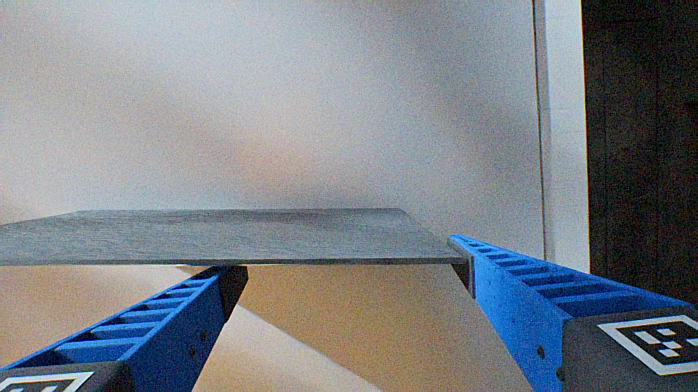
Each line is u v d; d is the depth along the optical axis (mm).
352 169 272
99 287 280
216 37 260
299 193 273
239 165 270
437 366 290
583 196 279
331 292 282
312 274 280
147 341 81
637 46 1090
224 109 266
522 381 293
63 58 260
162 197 272
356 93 266
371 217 225
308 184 273
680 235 1158
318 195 274
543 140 274
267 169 271
